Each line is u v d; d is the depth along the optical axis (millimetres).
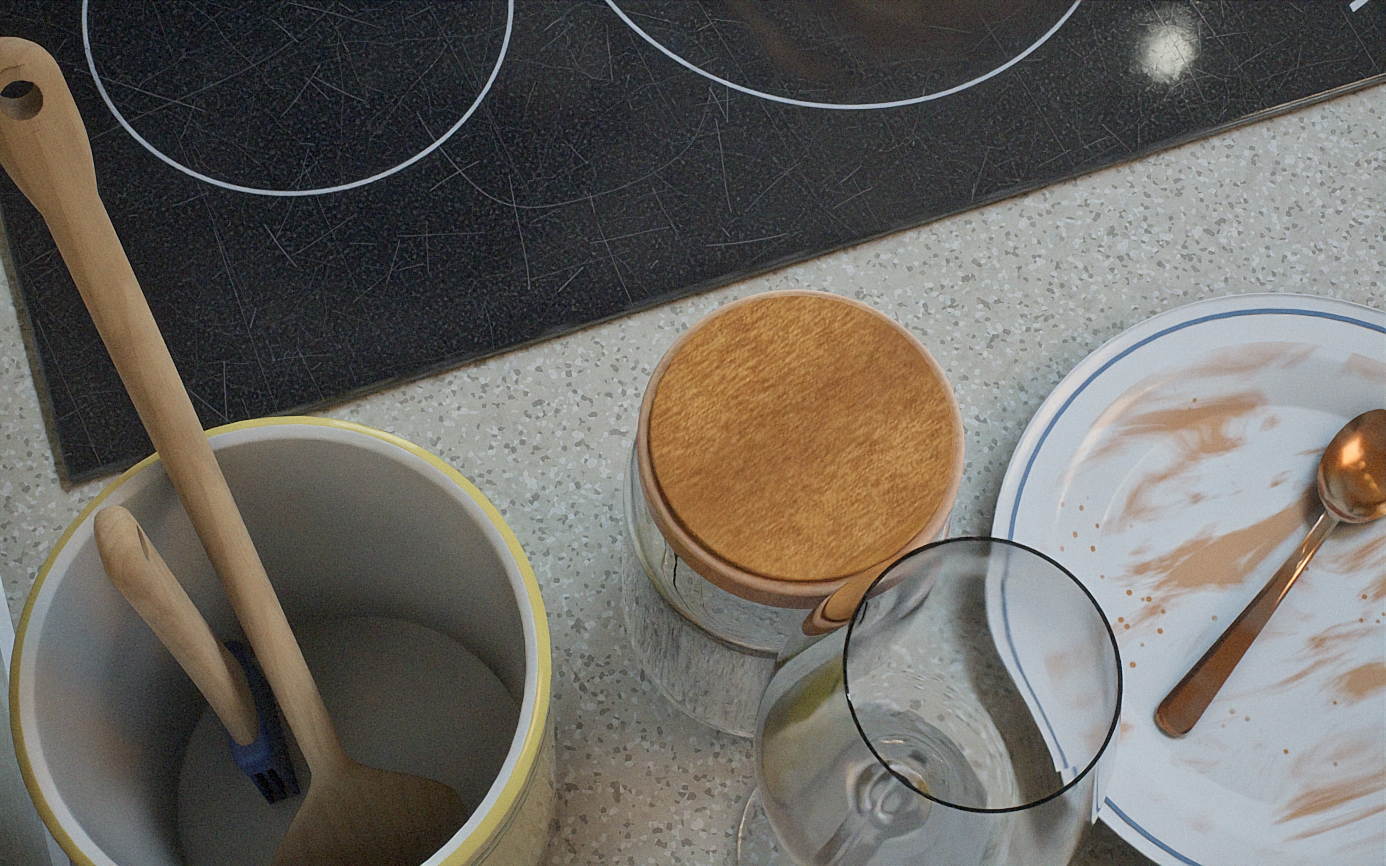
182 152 685
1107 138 703
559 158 690
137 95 692
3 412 655
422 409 662
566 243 679
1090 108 707
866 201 690
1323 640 640
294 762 612
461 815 577
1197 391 663
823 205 689
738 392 502
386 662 624
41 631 468
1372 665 638
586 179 688
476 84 699
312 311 666
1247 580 646
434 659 625
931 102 705
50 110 414
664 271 677
